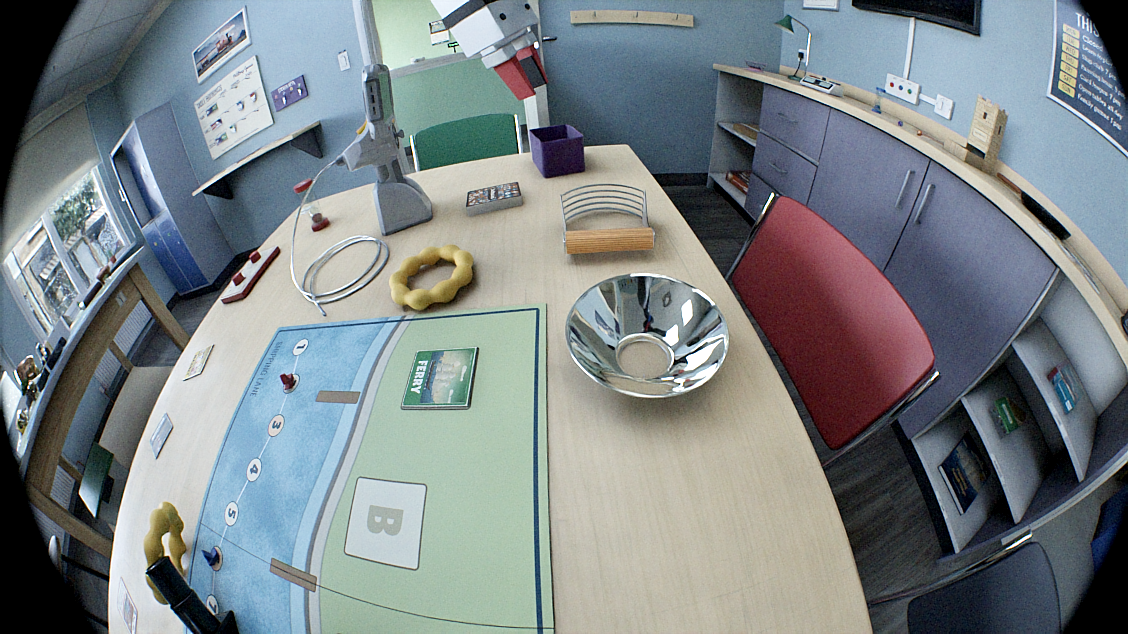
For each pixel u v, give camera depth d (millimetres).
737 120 1895
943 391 573
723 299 329
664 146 2064
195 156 1340
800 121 1106
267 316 356
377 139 389
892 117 841
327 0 1046
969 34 325
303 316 350
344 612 123
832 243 365
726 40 1548
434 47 4058
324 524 170
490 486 205
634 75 1722
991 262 394
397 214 469
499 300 347
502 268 388
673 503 192
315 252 473
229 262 1976
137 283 507
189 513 133
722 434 224
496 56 213
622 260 385
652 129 1977
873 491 695
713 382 259
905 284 737
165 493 134
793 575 139
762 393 245
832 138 950
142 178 896
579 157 572
